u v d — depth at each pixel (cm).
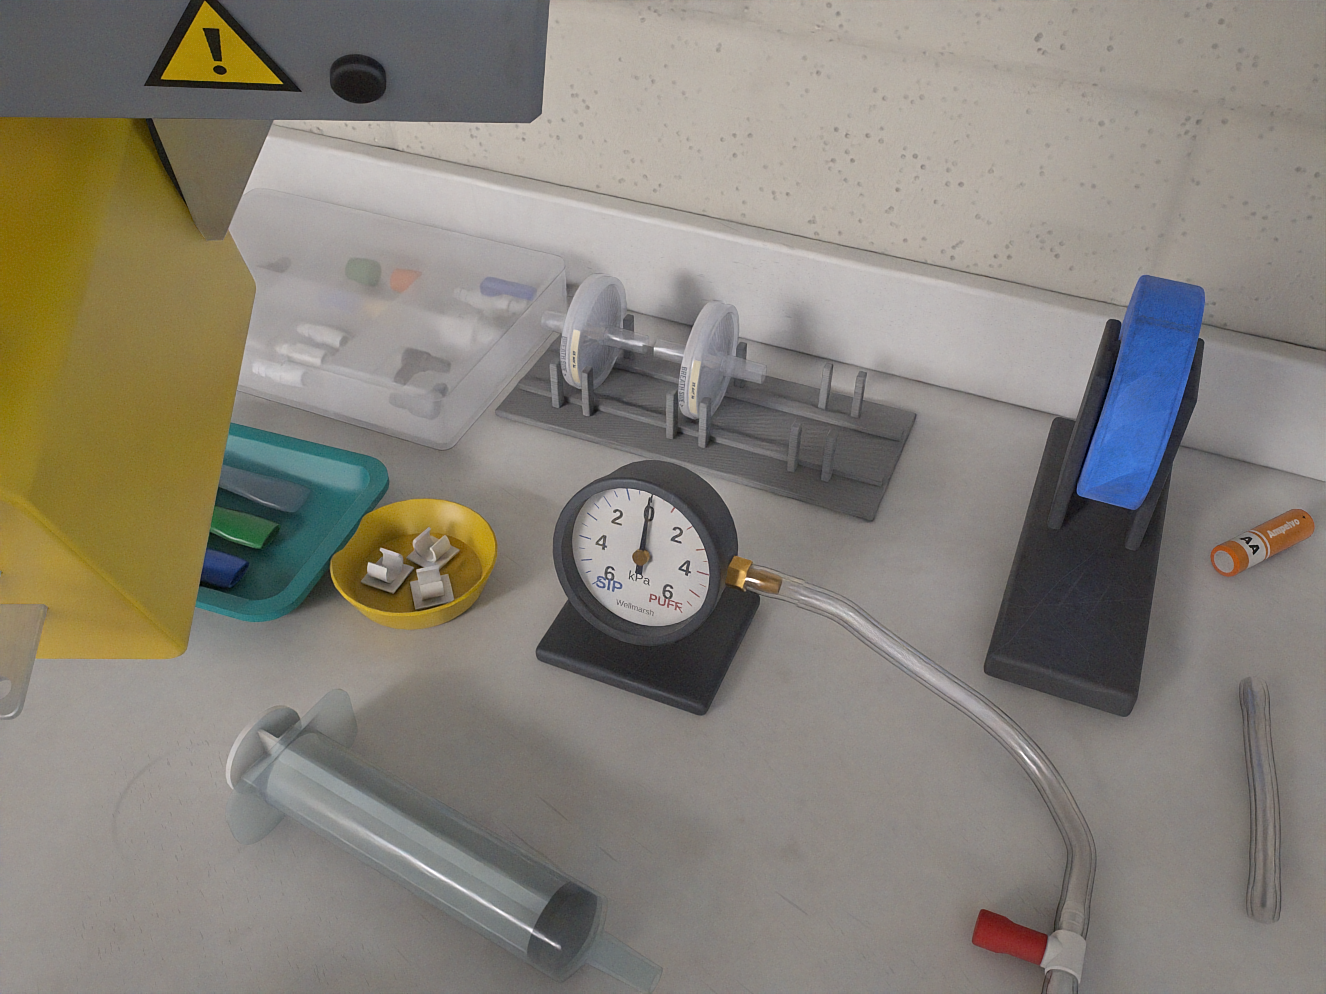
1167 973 36.6
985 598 48.4
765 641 46.6
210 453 18.7
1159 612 47.9
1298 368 51.0
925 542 50.8
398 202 65.3
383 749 42.6
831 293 58.0
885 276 56.2
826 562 49.9
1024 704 44.4
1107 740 43.2
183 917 37.7
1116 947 37.2
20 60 12.1
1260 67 45.6
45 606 16.0
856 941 37.3
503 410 56.7
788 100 54.2
